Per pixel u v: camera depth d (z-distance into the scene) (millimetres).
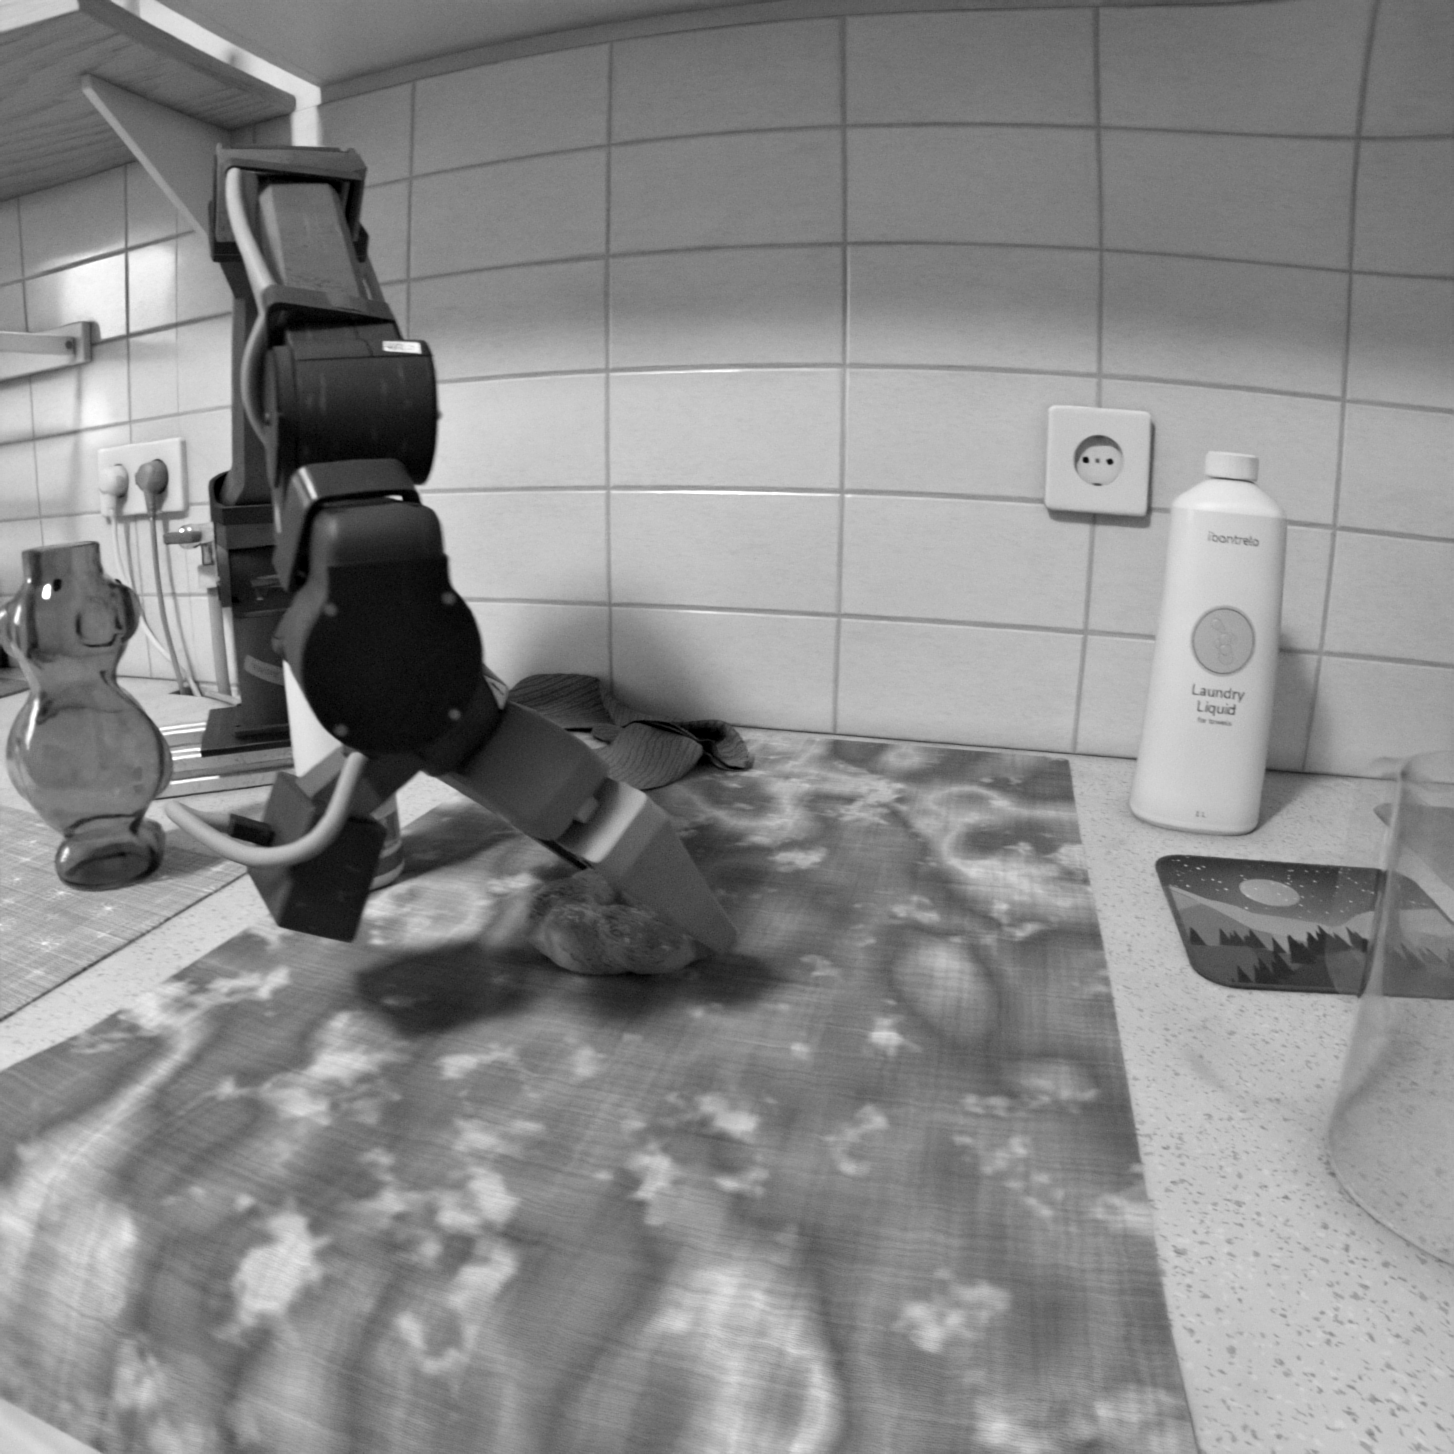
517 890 502
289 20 627
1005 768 705
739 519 769
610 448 783
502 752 353
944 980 412
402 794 648
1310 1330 210
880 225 674
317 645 264
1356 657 653
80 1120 281
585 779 343
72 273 899
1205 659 549
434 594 279
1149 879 511
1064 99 606
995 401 688
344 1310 226
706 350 739
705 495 772
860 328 701
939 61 622
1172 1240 250
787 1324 226
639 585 808
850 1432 193
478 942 445
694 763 685
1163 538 678
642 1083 342
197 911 462
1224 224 599
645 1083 342
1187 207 603
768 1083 342
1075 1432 185
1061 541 702
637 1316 228
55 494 987
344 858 326
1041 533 705
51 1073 305
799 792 655
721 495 768
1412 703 647
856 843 567
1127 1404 191
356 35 667
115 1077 312
